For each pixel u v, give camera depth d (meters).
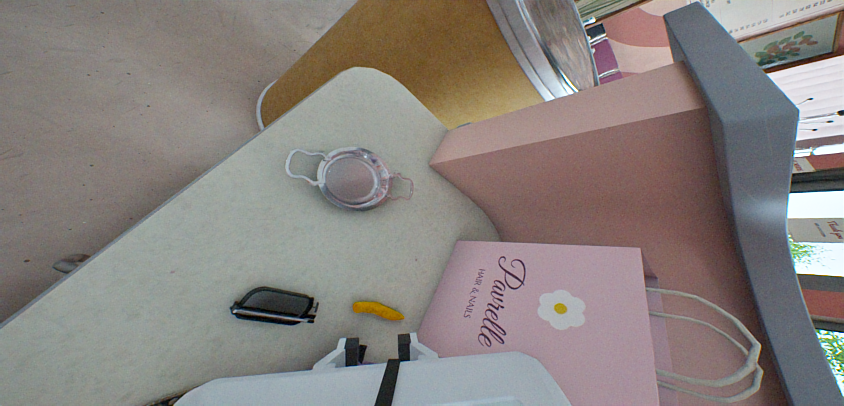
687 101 0.211
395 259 0.305
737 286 0.298
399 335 0.213
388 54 0.510
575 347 0.217
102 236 0.650
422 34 0.454
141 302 0.164
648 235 0.337
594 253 0.269
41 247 0.587
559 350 0.221
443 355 0.268
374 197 0.296
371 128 0.322
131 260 0.165
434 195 0.376
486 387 0.147
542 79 0.419
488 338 0.258
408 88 0.534
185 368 0.171
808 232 1.590
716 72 0.203
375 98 0.337
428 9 0.431
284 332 0.214
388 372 0.156
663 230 0.325
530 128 0.306
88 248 0.632
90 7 0.721
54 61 0.657
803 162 1.774
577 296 0.246
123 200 0.687
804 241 1.571
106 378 0.149
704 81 0.203
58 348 0.141
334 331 0.241
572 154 0.281
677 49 0.268
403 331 0.292
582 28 0.752
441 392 0.144
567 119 0.280
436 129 0.412
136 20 0.782
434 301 0.326
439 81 0.493
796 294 0.248
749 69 0.188
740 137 0.175
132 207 0.696
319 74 0.661
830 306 1.288
